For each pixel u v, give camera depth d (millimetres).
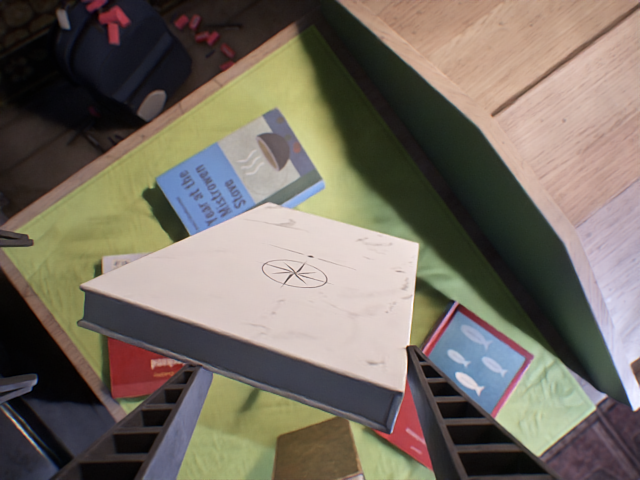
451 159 628
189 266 209
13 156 1449
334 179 689
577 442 1538
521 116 530
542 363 701
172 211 671
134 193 668
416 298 691
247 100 684
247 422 667
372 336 183
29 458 805
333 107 693
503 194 561
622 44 542
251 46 1514
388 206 693
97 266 660
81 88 1471
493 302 699
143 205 668
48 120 1460
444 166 665
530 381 699
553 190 529
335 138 692
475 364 672
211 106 680
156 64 1257
